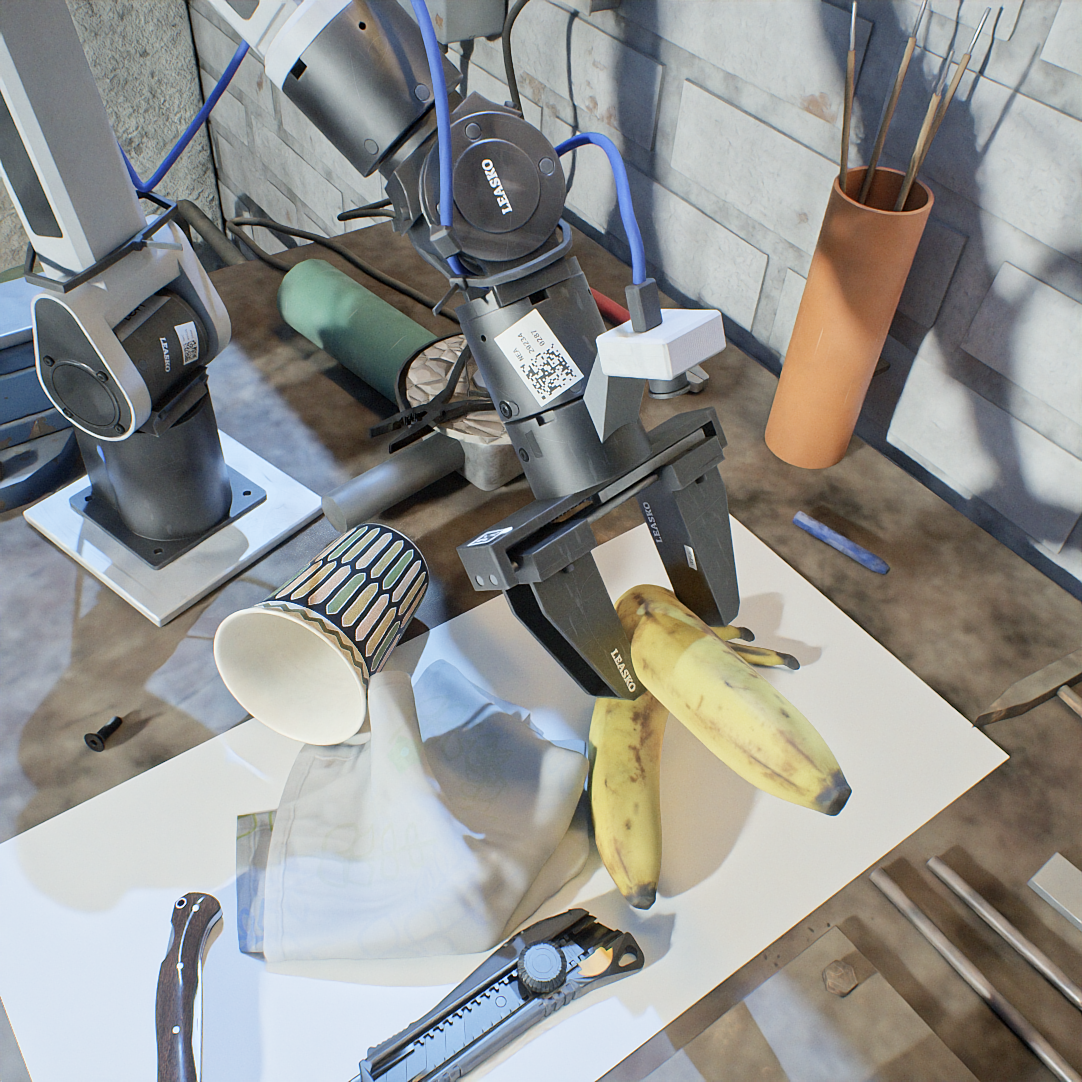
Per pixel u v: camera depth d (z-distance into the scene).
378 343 0.754
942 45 0.650
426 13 0.394
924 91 0.668
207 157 1.767
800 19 0.722
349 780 0.556
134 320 0.578
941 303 0.720
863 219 0.633
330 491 0.668
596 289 0.917
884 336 0.701
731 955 0.513
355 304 0.777
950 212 0.690
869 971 0.507
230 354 0.822
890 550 0.716
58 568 0.661
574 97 0.950
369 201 1.369
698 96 0.827
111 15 1.548
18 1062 0.463
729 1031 0.484
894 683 0.635
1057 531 0.714
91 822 0.542
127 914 0.510
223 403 0.781
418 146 0.424
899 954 0.520
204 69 1.665
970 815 0.577
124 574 0.649
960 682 0.640
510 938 0.502
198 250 1.862
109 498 0.678
